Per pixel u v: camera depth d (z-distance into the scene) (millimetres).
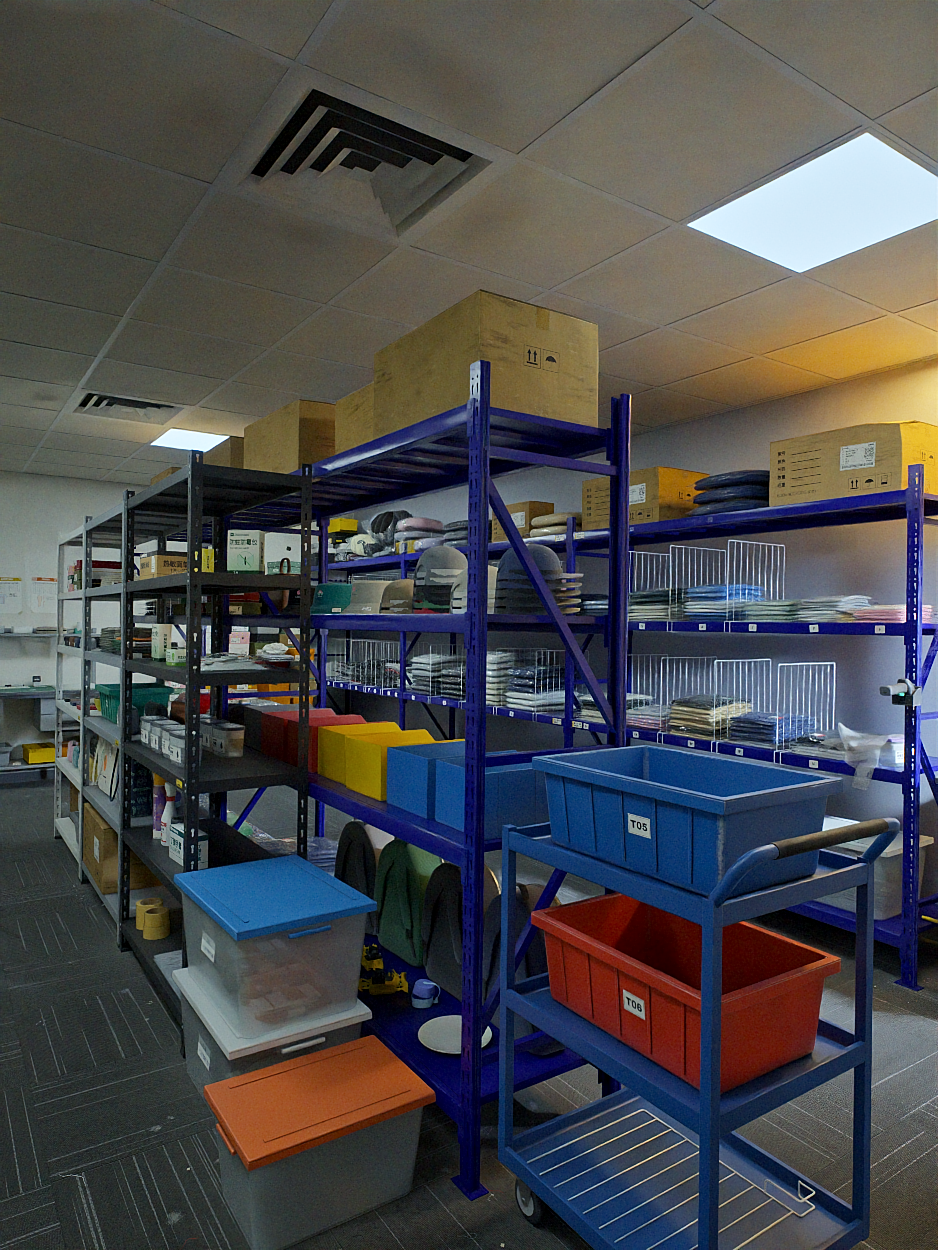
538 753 2066
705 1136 1388
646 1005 1612
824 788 1622
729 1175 1819
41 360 3793
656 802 1594
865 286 2853
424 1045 2230
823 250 2576
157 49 1713
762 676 4308
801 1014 1617
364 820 2424
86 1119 2213
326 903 2226
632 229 2465
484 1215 1873
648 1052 1612
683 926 1972
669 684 4844
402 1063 2061
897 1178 2018
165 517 3762
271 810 5851
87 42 1695
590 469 2157
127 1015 2796
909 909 3099
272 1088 1943
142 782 3549
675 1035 1551
